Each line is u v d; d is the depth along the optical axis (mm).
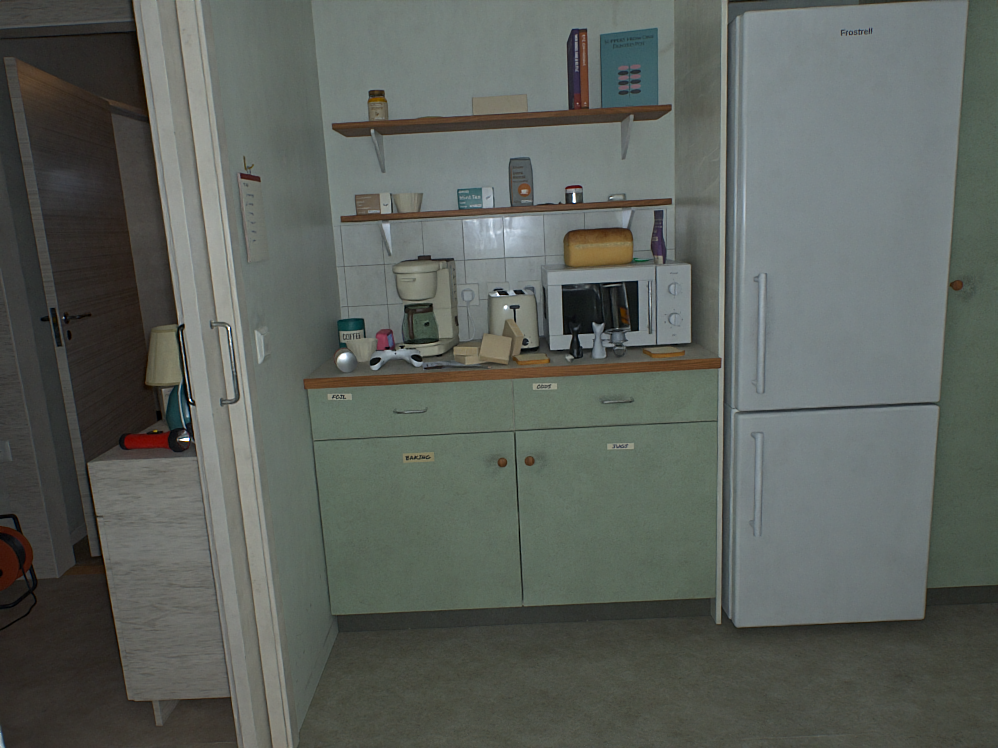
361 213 2534
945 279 2065
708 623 2399
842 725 1897
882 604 2268
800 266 2060
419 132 2599
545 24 2549
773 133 1988
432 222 2681
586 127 2618
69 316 2992
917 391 2131
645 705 2015
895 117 1978
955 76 1956
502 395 2224
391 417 2240
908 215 2030
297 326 2166
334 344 2626
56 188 3009
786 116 1979
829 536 2223
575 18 2545
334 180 2660
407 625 2457
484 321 2754
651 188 2659
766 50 1946
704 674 2136
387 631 2455
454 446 2258
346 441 2257
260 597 1794
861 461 2175
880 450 2168
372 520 2309
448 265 2509
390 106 2607
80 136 3299
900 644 2230
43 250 2885
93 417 3188
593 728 1936
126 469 1887
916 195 2019
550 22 2548
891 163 2002
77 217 3193
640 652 2261
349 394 2226
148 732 2014
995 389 2212
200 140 1578
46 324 3209
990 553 2319
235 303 1657
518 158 2526
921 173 2007
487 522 2308
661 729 1918
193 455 1890
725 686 2077
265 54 1990
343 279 2725
